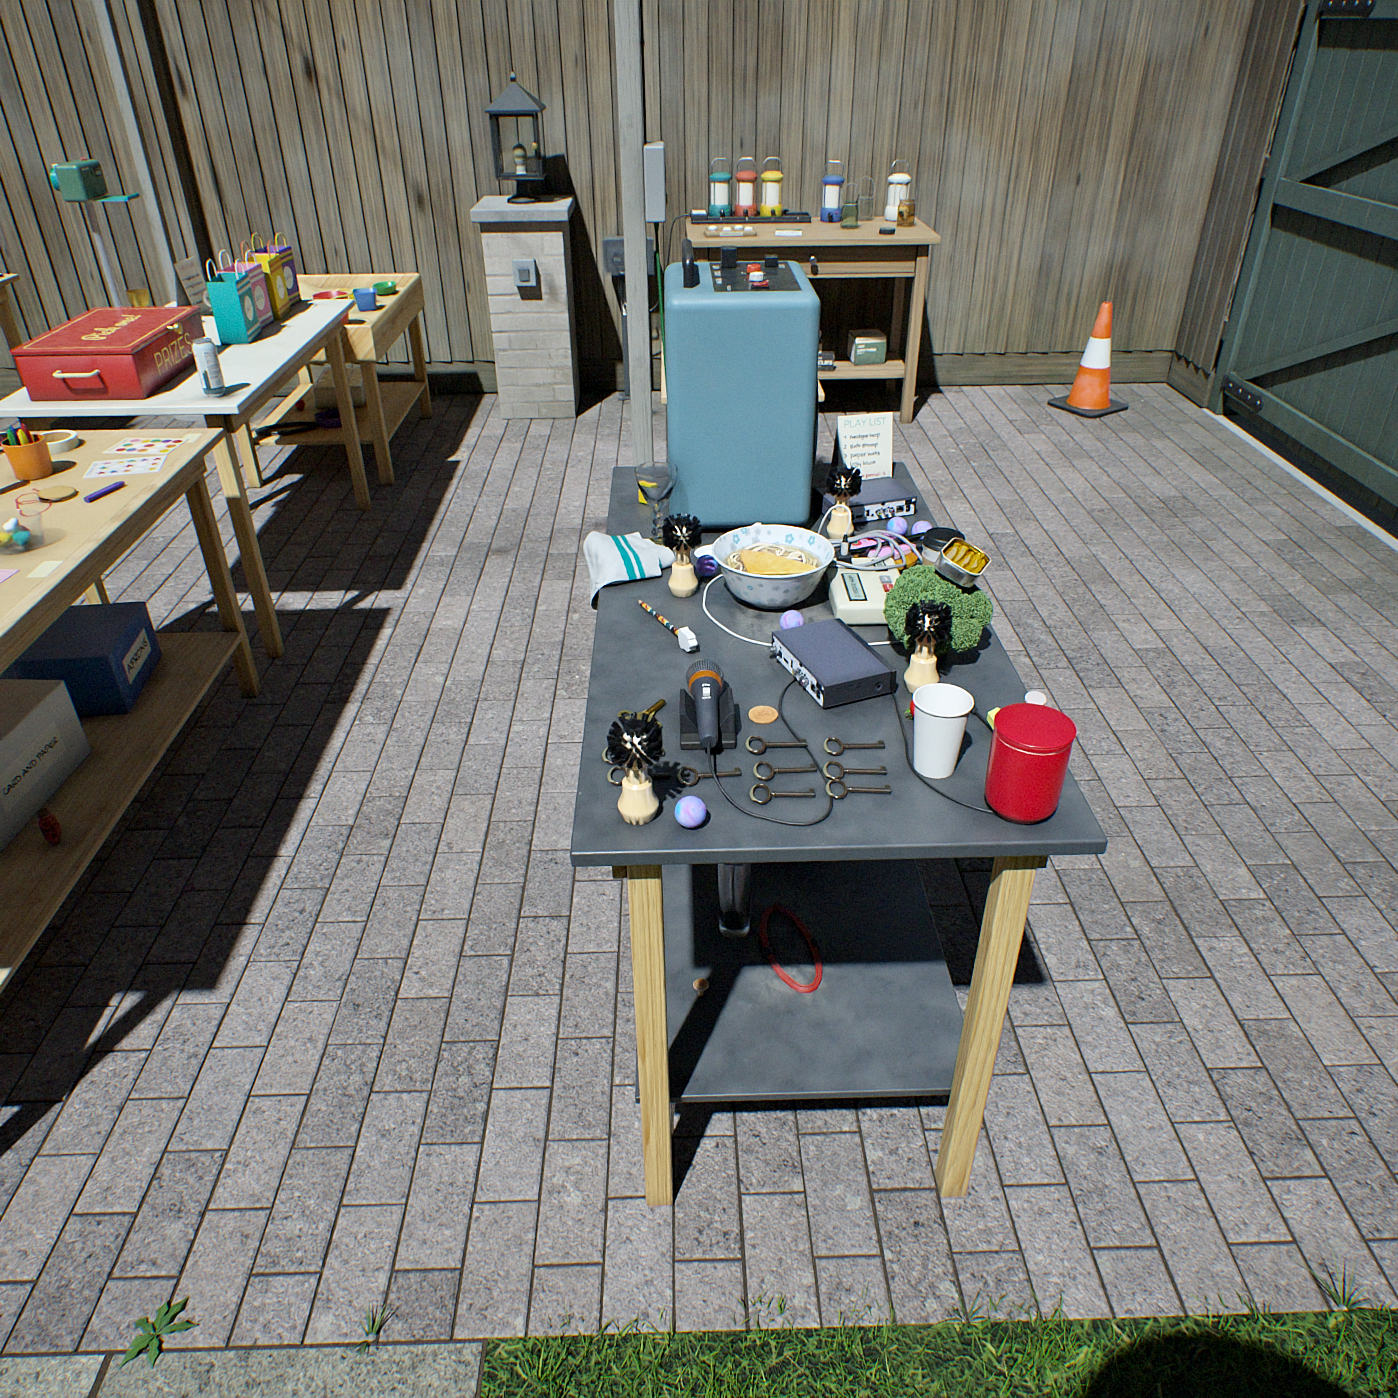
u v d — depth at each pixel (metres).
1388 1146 1.660
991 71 4.382
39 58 4.274
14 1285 1.494
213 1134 1.694
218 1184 1.623
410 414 4.785
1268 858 2.228
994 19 4.286
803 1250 1.527
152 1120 1.716
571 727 2.661
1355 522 3.689
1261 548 3.518
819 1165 1.640
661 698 1.435
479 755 2.562
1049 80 4.411
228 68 4.306
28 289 4.735
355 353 3.756
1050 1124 1.699
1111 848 2.258
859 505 1.907
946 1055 1.568
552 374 4.613
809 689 1.432
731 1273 1.500
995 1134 1.683
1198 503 3.845
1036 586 3.296
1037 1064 1.795
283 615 3.174
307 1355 1.408
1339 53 3.810
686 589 1.672
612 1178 1.624
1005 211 4.678
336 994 1.937
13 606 1.721
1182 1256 1.515
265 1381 1.381
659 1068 1.414
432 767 2.524
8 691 2.105
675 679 1.476
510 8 4.226
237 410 2.556
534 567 3.438
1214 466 4.156
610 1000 1.919
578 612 3.176
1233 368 4.574
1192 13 4.293
